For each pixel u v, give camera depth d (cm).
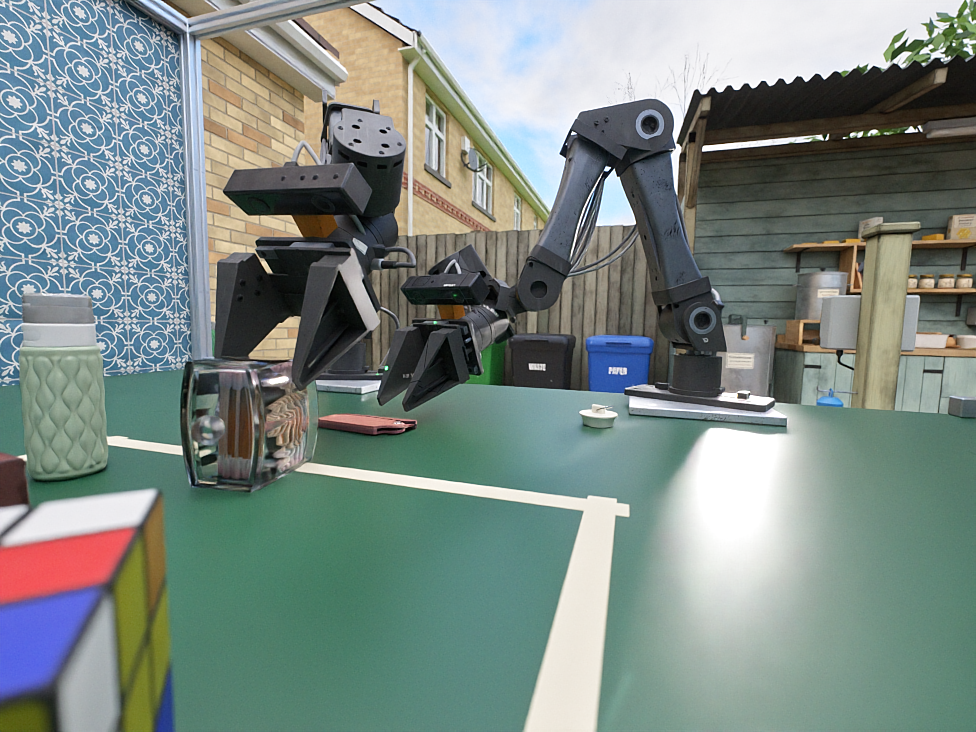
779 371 323.3
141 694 8.9
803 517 27.6
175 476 32.6
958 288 288.1
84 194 81.9
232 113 267.4
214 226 259.9
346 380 78.3
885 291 119.4
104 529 9.3
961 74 216.8
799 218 322.7
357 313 36.0
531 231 391.3
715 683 14.5
